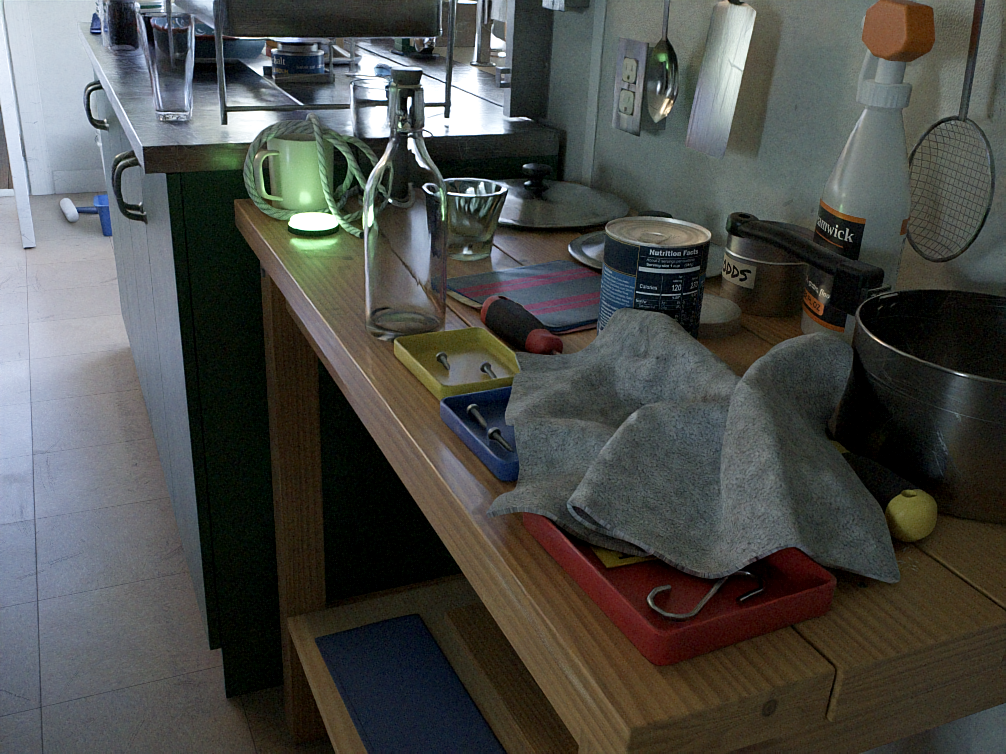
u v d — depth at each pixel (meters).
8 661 1.747
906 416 0.656
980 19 0.774
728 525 0.591
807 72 1.048
